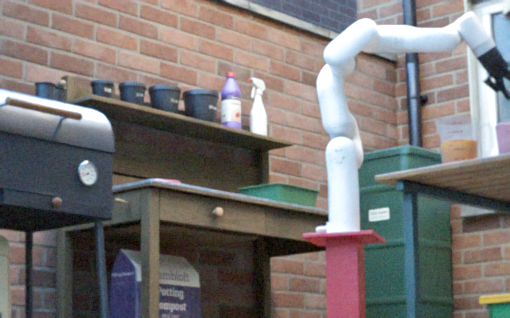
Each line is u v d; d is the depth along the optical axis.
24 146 3.180
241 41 5.073
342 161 3.559
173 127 4.563
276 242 4.880
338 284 3.487
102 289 3.327
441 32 3.529
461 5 5.710
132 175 4.435
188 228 3.996
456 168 2.942
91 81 4.250
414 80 5.741
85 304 4.204
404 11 5.834
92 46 4.417
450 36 3.523
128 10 4.588
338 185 3.551
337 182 3.554
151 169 4.505
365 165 5.349
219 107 4.901
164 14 4.738
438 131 5.702
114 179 4.354
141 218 3.834
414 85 5.736
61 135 3.284
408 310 3.038
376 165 5.306
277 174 5.123
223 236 4.165
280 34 5.282
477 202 3.345
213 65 4.916
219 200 4.070
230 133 4.677
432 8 5.831
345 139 3.577
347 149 3.561
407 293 3.049
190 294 4.144
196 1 4.897
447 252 5.313
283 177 5.146
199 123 4.509
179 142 4.693
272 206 4.257
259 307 4.857
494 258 5.371
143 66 4.604
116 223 3.920
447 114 5.676
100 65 4.435
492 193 3.314
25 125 3.193
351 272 3.482
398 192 5.200
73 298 4.167
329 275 3.500
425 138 5.746
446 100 5.692
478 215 5.427
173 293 4.077
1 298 3.189
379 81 5.819
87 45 4.398
